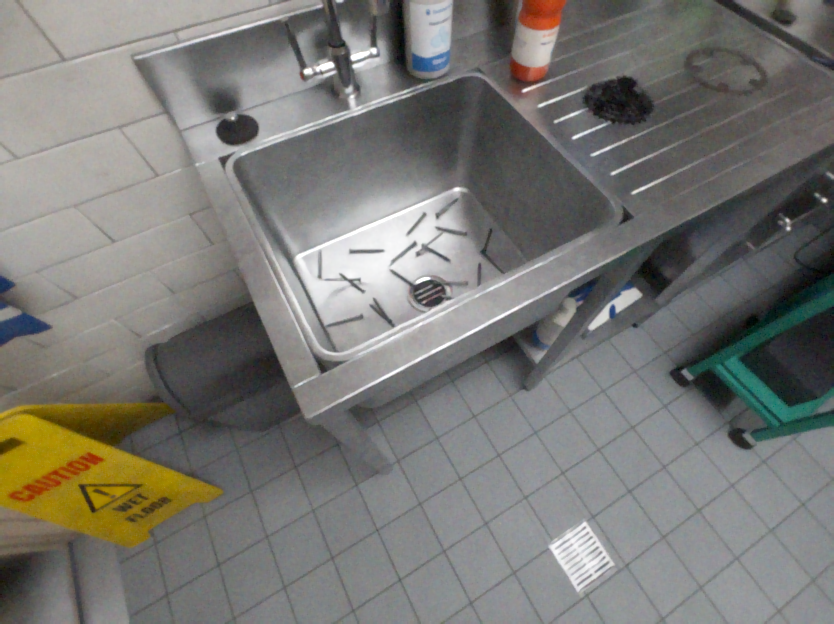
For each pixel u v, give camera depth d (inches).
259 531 47.13
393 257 35.15
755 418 53.25
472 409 53.74
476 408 53.80
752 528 47.34
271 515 47.90
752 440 48.63
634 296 50.36
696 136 26.33
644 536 46.94
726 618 43.39
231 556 45.97
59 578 42.99
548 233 30.52
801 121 27.02
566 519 47.74
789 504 48.52
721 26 32.25
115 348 40.20
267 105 27.58
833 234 66.11
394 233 36.36
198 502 47.32
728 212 41.67
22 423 29.72
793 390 43.70
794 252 65.61
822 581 44.96
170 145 27.30
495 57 30.16
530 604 43.94
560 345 40.03
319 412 17.95
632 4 33.60
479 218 37.17
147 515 43.89
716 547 46.44
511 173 31.28
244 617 43.38
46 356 36.56
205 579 44.95
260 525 47.42
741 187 24.17
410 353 19.23
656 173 24.80
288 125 26.65
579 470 50.26
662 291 54.47
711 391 54.92
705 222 44.42
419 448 51.51
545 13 24.88
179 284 37.61
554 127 26.71
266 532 47.08
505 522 47.60
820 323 45.56
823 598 44.23
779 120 27.06
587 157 25.43
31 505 34.85
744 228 38.35
